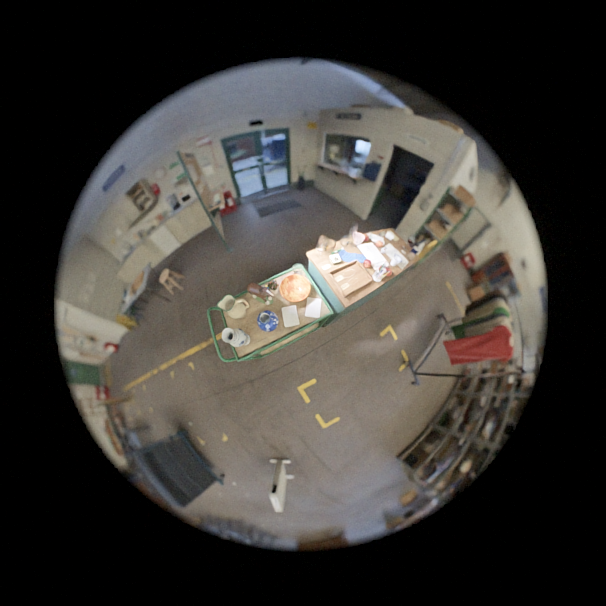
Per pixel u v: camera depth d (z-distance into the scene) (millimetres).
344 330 1683
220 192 1586
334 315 1115
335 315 1094
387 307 1806
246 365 1500
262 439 1108
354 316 1753
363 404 1305
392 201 3472
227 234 2396
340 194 2741
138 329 1534
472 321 731
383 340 1623
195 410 1164
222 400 1291
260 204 2850
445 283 2061
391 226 2656
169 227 1776
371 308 1798
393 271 973
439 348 1513
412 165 2095
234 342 685
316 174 2885
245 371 1470
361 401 1324
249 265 2053
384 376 1434
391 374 1436
